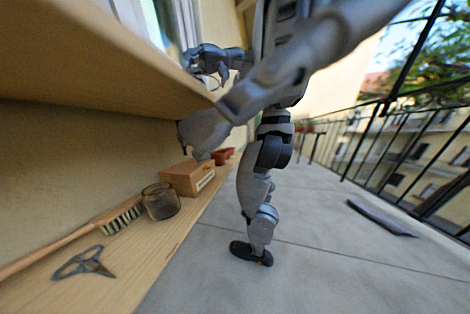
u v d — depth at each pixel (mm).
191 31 637
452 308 326
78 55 78
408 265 431
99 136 260
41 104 189
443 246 496
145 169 374
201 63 313
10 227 172
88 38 65
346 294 359
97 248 212
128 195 329
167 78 114
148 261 188
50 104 197
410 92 636
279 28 189
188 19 606
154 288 383
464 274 401
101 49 73
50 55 78
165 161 453
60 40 66
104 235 239
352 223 628
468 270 412
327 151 3470
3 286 161
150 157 388
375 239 534
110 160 283
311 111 3131
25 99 168
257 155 259
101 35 63
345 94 2802
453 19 1931
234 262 454
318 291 367
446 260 444
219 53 292
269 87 127
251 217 341
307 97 2797
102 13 61
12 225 173
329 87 2821
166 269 436
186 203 341
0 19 53
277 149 224
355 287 374
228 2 1045
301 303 342
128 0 343
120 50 74
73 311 137
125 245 216
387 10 88
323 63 118
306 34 104
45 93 147
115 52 76
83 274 173
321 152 3526
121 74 104
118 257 196
